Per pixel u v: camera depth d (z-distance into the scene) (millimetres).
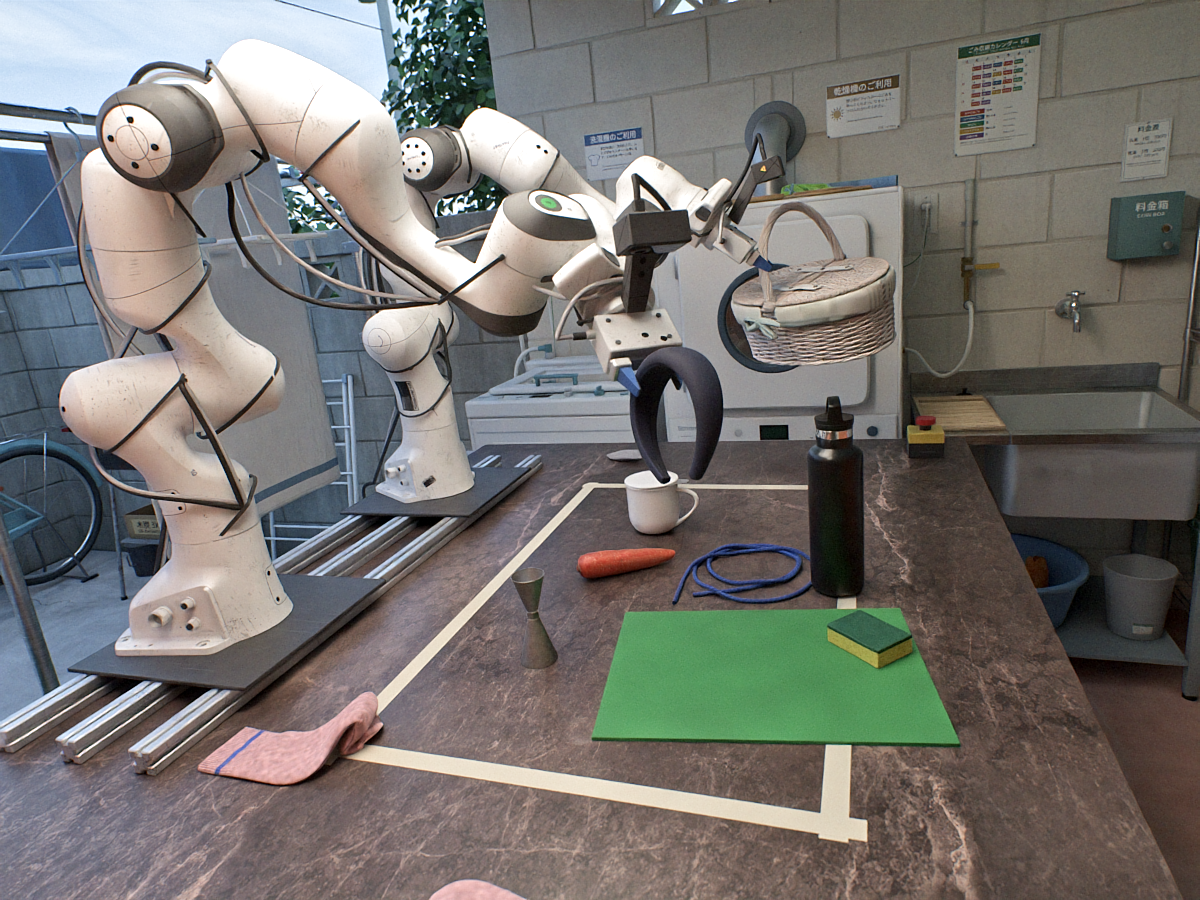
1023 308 2360
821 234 1893
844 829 646
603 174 2654
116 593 3503
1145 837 610
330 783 772
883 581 1070
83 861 705
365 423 3302
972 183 2276
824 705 805
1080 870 586
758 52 2392
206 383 957
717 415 702
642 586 1131
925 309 2450
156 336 999
